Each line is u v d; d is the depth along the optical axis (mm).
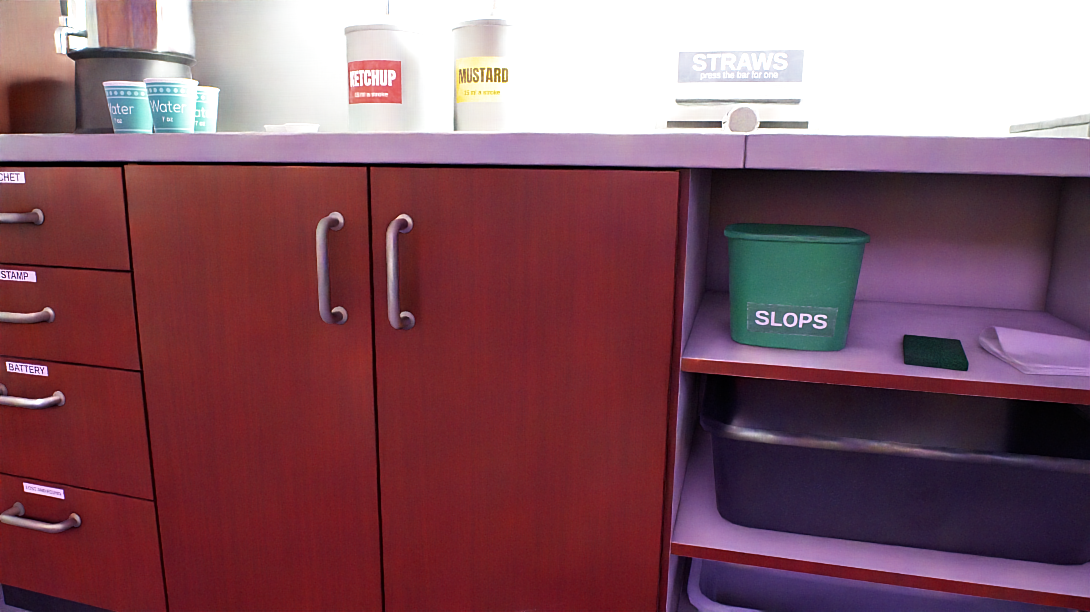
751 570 1360
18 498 1240
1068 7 1152
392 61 1220
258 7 1534
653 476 921
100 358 1129
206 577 1155
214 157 1002
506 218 909
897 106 1248
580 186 877
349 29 1227
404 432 1005
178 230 1044
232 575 1139
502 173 899
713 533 979
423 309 963
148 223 1056
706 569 1175
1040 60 1177
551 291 911
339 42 1500
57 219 1101
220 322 1054
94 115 1301
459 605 1035
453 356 964
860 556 922
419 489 1016
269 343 1038
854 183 1292
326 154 955
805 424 1286
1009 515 891
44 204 1103
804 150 800
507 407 957
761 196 1338
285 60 1540
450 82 1453
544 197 891
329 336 1009
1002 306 1264
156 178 1038
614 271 885
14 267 1143
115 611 1325
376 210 954
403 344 980
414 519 1028
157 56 1313
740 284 954
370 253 972
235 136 987
